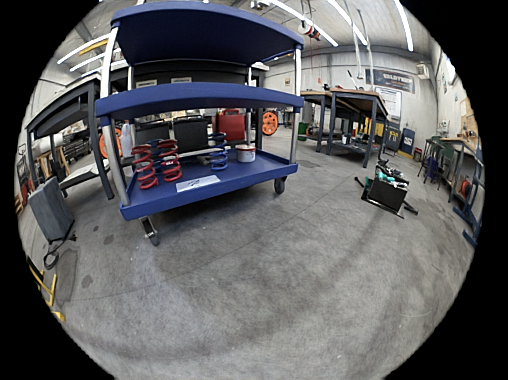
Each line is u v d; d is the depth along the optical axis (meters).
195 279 0.357
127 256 0.376
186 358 0.135
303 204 0.729
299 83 0.531
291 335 0.209
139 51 0.328
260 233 0.549
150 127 0.808
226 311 0.277
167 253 0.431
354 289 0.290
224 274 0.384
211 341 0.194
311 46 4.563
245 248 0.481
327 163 1.406
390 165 1.610
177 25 0.248
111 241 0.414
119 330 0.127
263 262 0.427
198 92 0.339
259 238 0.525
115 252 0.373
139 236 0.479
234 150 1.003
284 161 0.789
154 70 0.551
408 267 0.267
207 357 0.151
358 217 0.603
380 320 0.157
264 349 0.181
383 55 2.410
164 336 0.175
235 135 1.190
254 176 0.576
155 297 0.274
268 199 0.775
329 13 1.762
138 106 0.274
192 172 0.667
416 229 0.423
